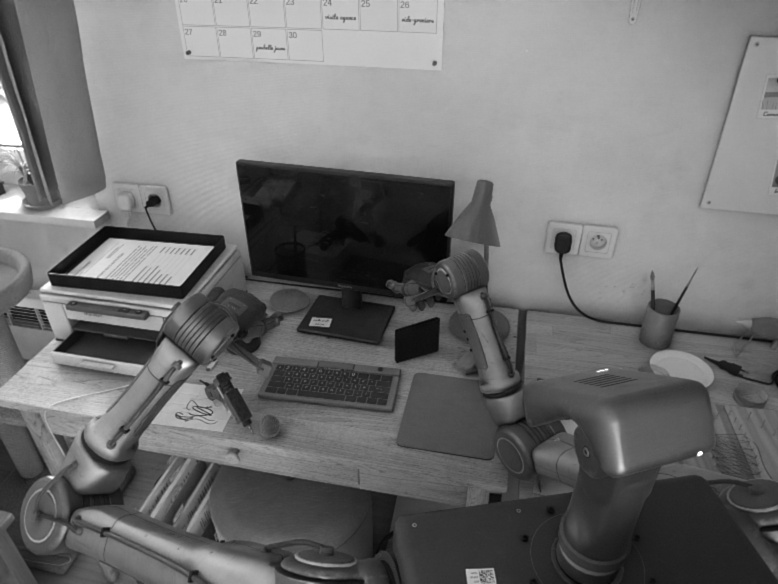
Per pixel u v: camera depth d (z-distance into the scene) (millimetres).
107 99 1479
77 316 1364
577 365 1361
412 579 566
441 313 1532
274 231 1409
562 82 1242
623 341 1435
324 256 1410
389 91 1327
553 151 1324
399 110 1346
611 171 1322
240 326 900
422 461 1127
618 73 1210
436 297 1281
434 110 1329
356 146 1413
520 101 1281
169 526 761
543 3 1170
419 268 1205
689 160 1274
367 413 1233
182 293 1304
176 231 1657
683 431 440
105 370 1320
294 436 1179
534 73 1244
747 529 641
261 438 1174
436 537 603
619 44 1181
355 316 1496
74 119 1328
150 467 2046
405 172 1424
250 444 1164
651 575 567
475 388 1291
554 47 1209
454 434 1179
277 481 1532
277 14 1282
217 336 769
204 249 1484
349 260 1398
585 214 1388
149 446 1294
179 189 1580
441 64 1269
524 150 1337
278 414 1230
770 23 1107
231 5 1291
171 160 1537
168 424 1203
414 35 1249
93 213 1649
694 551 588
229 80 1388
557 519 620
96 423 805
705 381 1305
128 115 1492
